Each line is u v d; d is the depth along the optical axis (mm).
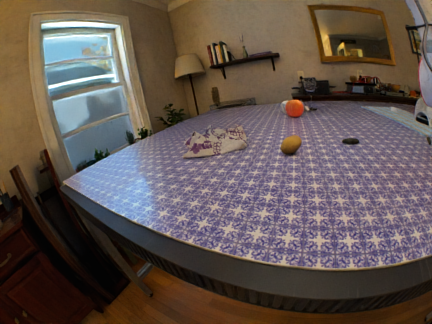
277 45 1451
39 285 362
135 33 1397
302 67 1430
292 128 508
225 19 1555
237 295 139
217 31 1666
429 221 54
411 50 523
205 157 426
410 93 664
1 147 501
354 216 139
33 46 570
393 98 704
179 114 1547
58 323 344
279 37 1399
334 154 285
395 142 238
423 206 77
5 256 260
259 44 1535
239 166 339
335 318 390
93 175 486
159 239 196
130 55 1373
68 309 442
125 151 700
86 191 374
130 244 215
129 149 719
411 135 230
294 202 200
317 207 178
